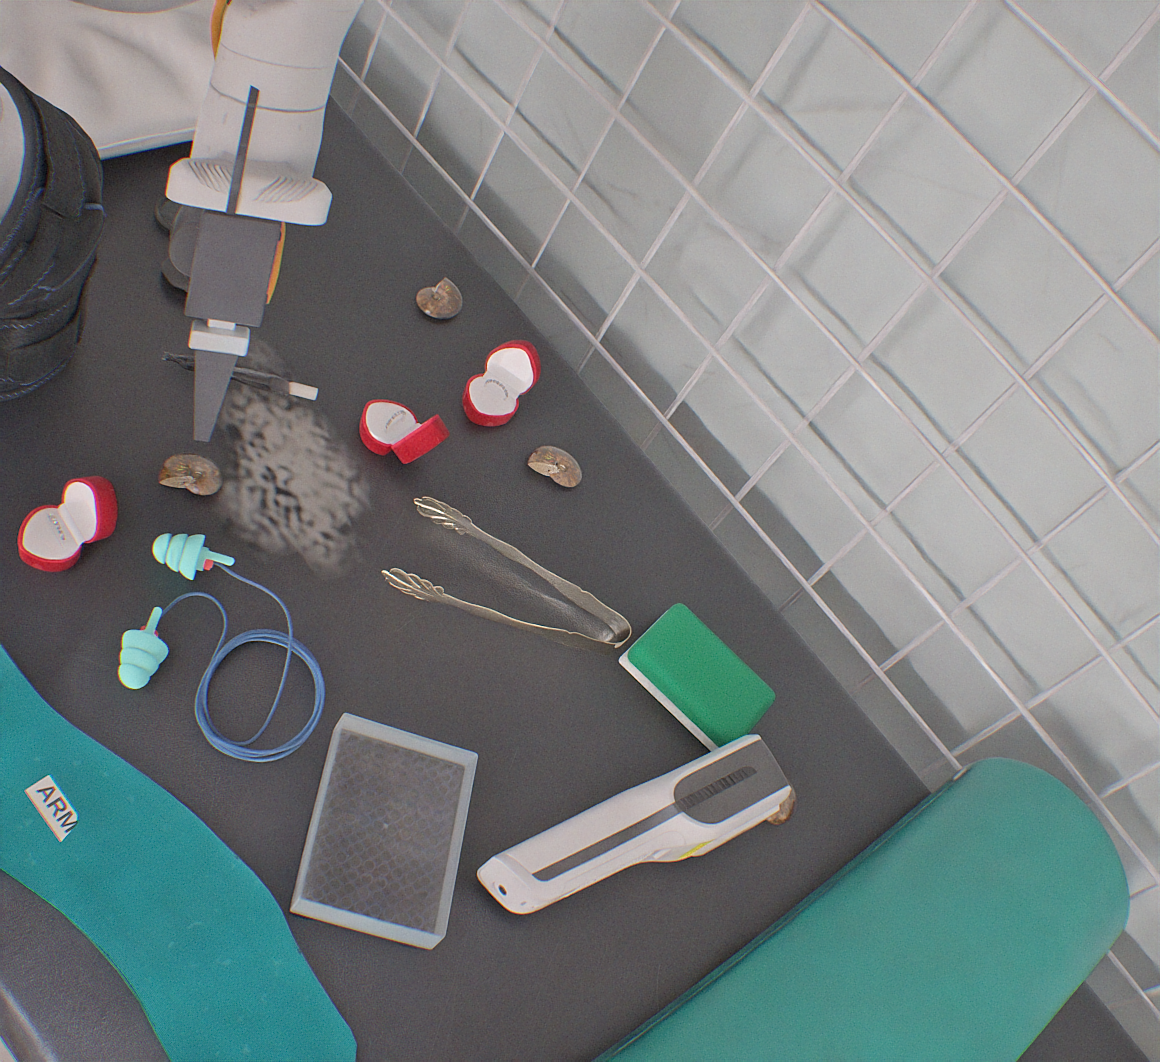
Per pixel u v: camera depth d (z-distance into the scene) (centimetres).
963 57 78.3
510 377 93.2
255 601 75.4
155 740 67.4
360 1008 63.9
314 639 75.9
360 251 96.2
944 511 96.7
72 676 67.2
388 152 127.5
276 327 88.4
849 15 83.0
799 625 114.1
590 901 73.8
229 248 63.7
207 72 89.9
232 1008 60.3
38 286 65.5
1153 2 66.7
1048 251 80.5
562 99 106.7
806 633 113.9
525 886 66.9
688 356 109.7
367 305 93.3
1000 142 79.3
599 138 97.3
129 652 67.1
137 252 86.7
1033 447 88.2
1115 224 75.8
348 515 82.1
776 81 90.2
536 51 97.8
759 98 92.1
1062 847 79.1
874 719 112.1
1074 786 98.0
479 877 70.0
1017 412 88.0
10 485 71.8
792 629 93.5
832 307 96.2
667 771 81.4
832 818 84.8
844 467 102.3
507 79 110.4
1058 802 82.1
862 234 91.1
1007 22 74.7
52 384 77.2
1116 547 86.3
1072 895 77.2
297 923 65.2
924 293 89.4
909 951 70.0
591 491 92.3
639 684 84.4
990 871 76.0
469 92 104.8
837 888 76.0
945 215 85.2
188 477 76.4
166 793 65.4
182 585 73.7
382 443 84.9
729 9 90.0
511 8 105.9
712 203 100.1
